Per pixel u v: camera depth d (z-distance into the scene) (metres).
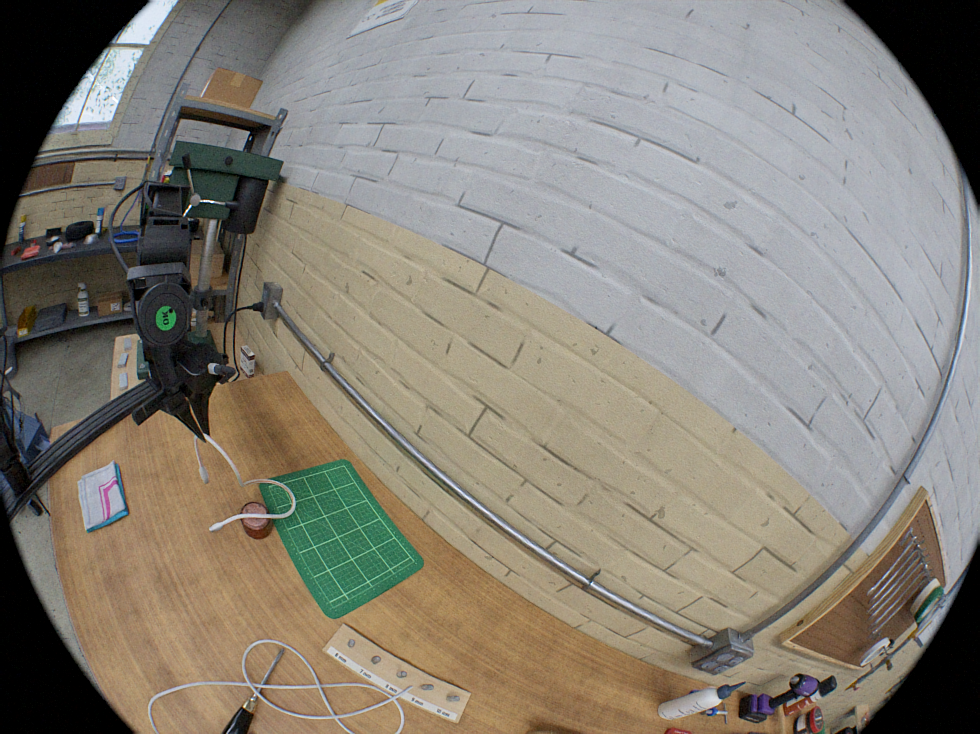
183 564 0.197
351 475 0.556
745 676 0.259
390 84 0.414
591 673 0.343
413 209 0.438
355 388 0.575
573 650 0.388
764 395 0.263
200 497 0.303
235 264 0.865
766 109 0.164
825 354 0.211
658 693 0.296
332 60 0.494
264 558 0.307
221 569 0.241
